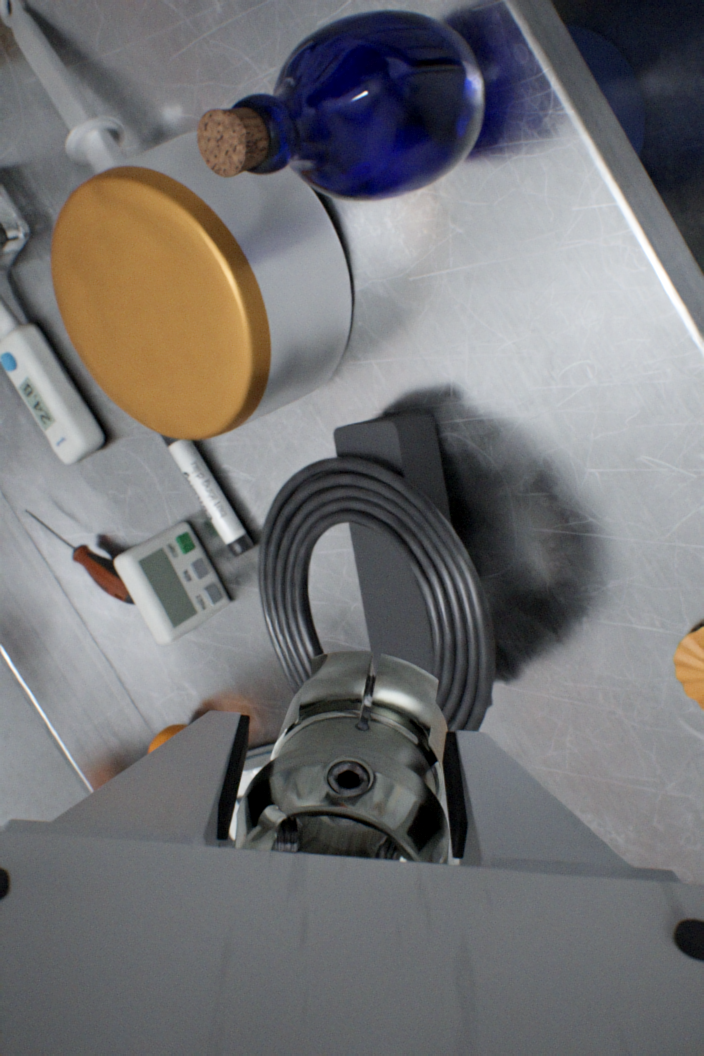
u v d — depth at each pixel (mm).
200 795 175
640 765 593
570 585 568
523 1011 116
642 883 139
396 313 562
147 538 817
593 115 460
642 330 476
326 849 212
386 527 559
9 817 936
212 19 553
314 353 570
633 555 533
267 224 527
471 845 177
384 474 547
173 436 598
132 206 524
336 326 573
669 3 1034
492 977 120
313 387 609
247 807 193
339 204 554
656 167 1113
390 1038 110
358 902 130
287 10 521
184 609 748
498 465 563
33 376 768
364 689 211
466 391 555
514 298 511
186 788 177
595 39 1056
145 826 164
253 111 388
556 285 493
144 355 576
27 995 112
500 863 157
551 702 616
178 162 529
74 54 631
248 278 515
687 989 121
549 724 625
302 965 119
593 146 454
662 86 1073
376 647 604
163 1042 107
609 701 587
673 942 128
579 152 458
